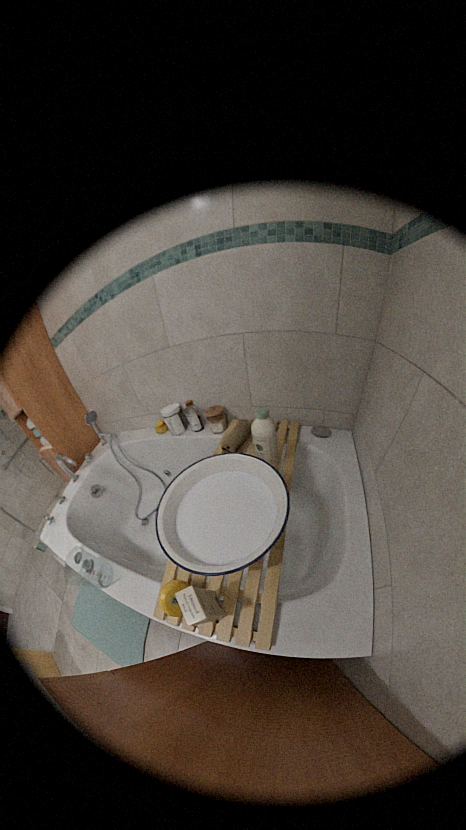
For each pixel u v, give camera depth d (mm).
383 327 338
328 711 185
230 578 370
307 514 927
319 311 366
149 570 674
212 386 616
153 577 436
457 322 111
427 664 135
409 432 297
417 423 268
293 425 694
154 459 849
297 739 108
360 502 517
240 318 398
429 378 213
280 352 496
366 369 501
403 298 207
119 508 845
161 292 278
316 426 688
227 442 548
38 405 315
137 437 752
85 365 426
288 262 241
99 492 684
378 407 446
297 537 898
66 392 467
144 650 573
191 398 662
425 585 206
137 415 730
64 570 728
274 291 322
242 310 375
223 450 579
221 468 457
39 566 665
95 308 227
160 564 793
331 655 289
